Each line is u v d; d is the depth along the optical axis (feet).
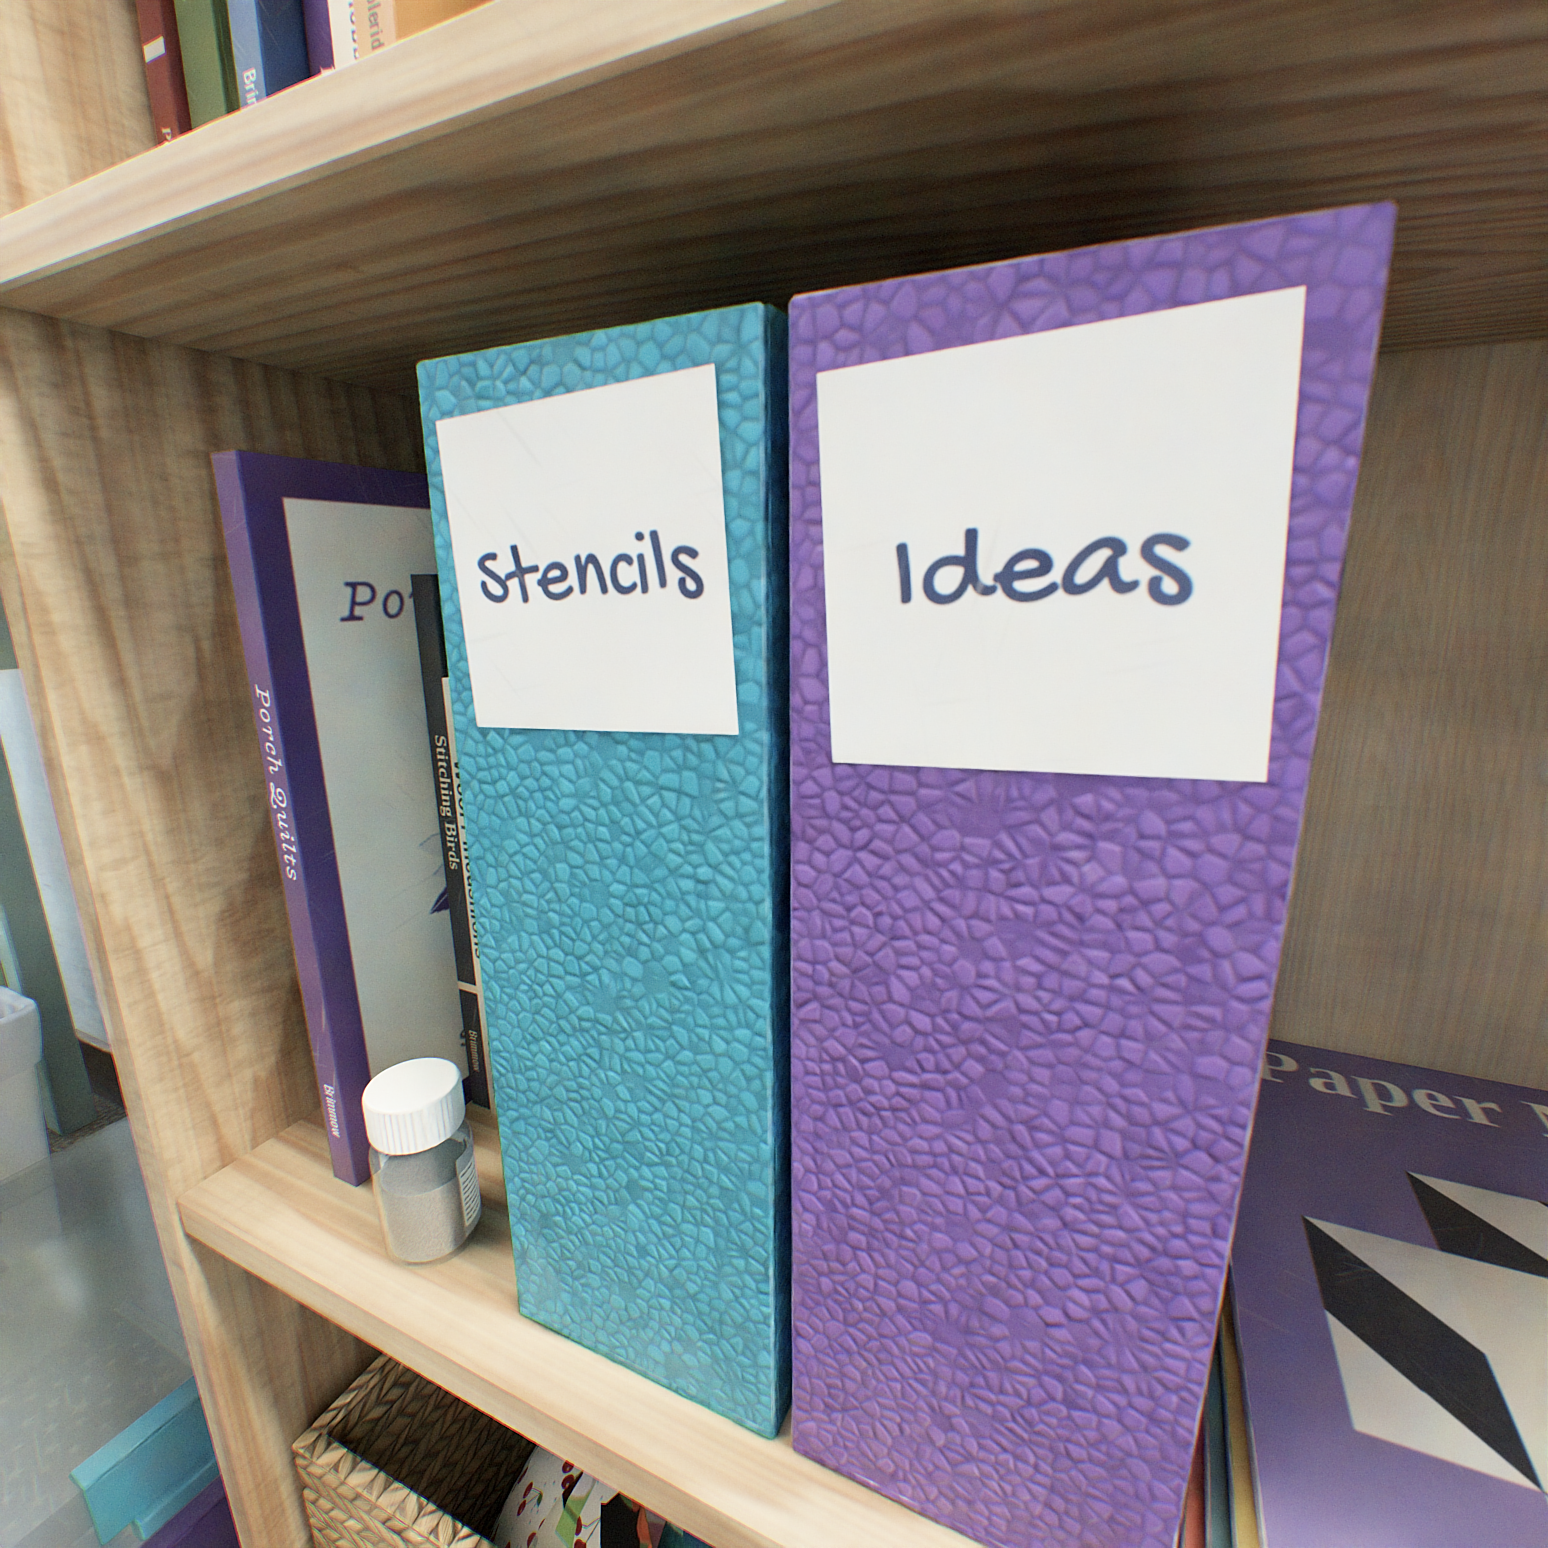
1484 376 0.979
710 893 0.616
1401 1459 0.646
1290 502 0.401
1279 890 0.443
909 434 0.472
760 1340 0.705
